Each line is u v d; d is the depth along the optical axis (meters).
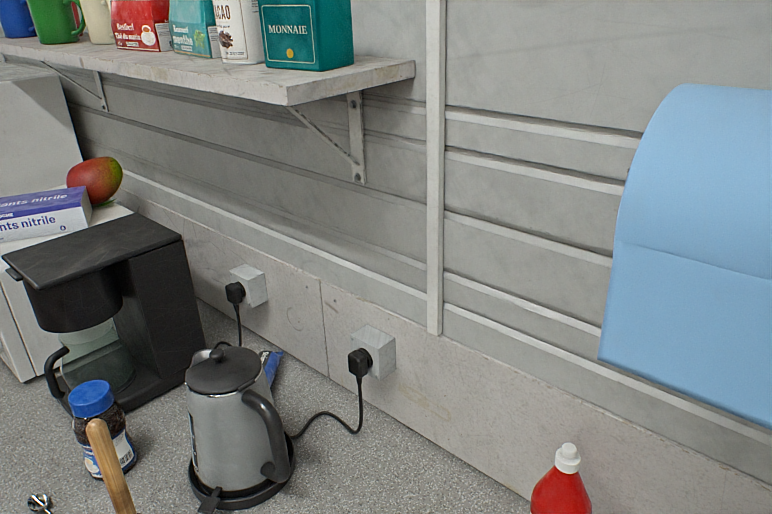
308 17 0.671
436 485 0.940
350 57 0.729
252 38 0.764
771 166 0.357
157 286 1.088
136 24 0.958
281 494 0.936
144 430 1.081
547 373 0.796
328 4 0.674
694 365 0.419
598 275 0.686
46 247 1.063
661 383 0.442
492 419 0.893
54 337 1.224
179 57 0.883
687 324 0.411
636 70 0.574
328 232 1.034
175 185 1.395
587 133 0.639
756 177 0.360
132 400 1.118
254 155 1.128
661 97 0.567
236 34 0.759
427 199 0.813
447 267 0.856
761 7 0.488
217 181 1.244
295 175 1.038
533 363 0.807
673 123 0.401
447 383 0.937
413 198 0.871
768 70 0.500
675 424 0.687
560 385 0.787
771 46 0.492
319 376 1.206
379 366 0.976
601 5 0.575
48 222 1.251
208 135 1.201
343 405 1.122
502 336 0.829
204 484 0.921
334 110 0.904
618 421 0.730
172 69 0.769
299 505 0.915
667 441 0.692
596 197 0.652
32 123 1.540
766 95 0.393
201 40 0.847
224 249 1.315
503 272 0.785
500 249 0.775
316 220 1.055
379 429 1.060
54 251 1.046
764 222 0.356
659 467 0.712
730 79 0.522
